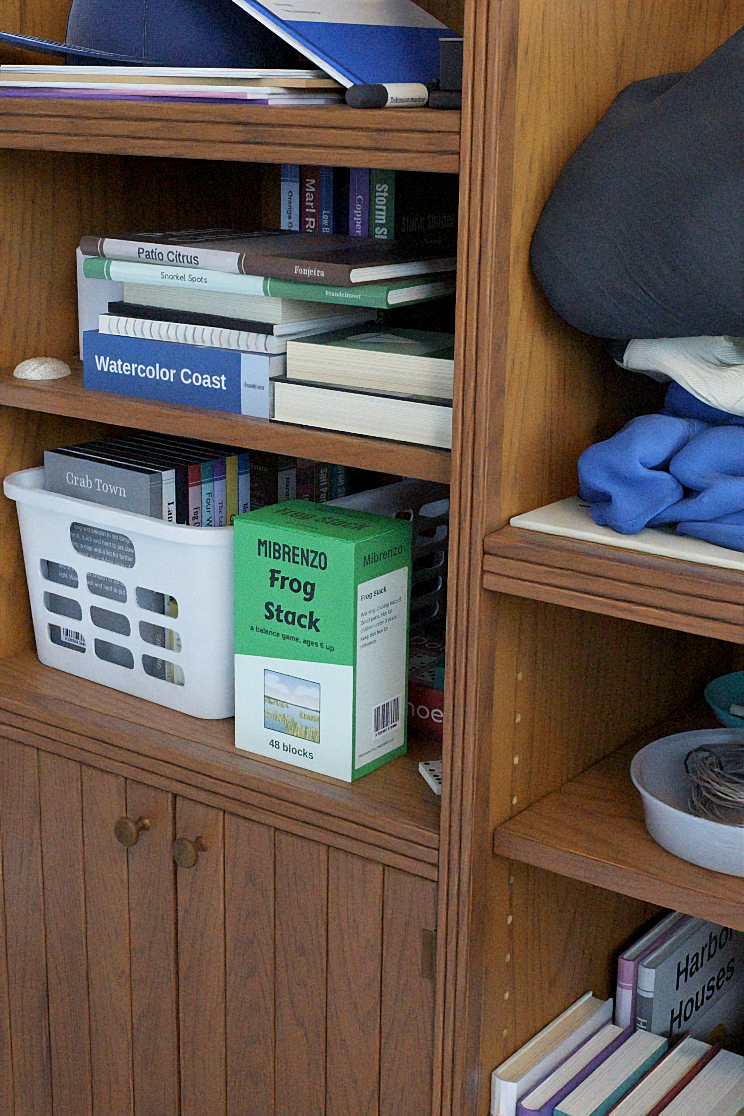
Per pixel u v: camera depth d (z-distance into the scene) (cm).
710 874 115.3
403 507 151.8
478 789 118.4
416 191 149.5
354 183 149.1
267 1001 135.3
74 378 144.1
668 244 104.1
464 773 117.7
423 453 118.2
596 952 140.5
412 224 149.9
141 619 141.9
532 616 121.2
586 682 130.1
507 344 111.8
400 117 109.3
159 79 126.2
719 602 103.7
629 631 134.8
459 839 119.4
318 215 152.5
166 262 129.5
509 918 126.9
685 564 106.7
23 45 141.1
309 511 132.0
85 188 153.3
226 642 138.5
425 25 139.8
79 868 145.3
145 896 141.1
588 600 109.0
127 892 142.6
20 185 147.0
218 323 130.5
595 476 111.7
